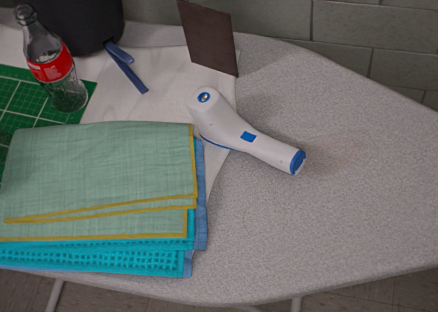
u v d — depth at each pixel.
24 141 0.747
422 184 0.699
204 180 0.717
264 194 0.716
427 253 0.662
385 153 0.723
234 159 0.742
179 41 0.836
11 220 0.697
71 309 1.584
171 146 0.721
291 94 0.776
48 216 0.698
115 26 0.807
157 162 0.715
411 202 0.691
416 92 1.071
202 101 0.706
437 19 0.897
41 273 0.712
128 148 0.724
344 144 0.734
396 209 0.689
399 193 0.697
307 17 0.956
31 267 0.703
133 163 0.718
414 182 0.702
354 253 0.671
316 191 0.710
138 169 0.714
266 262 0.678
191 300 0.673
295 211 0.702
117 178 0.712
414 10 0.891
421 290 1.505
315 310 1.512
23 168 0.728
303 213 0.700
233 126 0.724
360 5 0.906
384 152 0.723
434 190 0.694
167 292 0.677
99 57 0.838
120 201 0.697
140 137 0.729
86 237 0.687
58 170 0.725
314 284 0.662
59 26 0.760
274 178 0.724
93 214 0.694
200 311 1.544
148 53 0.831
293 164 0.687
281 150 0.697
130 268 0.680
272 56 0.806
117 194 0.702
